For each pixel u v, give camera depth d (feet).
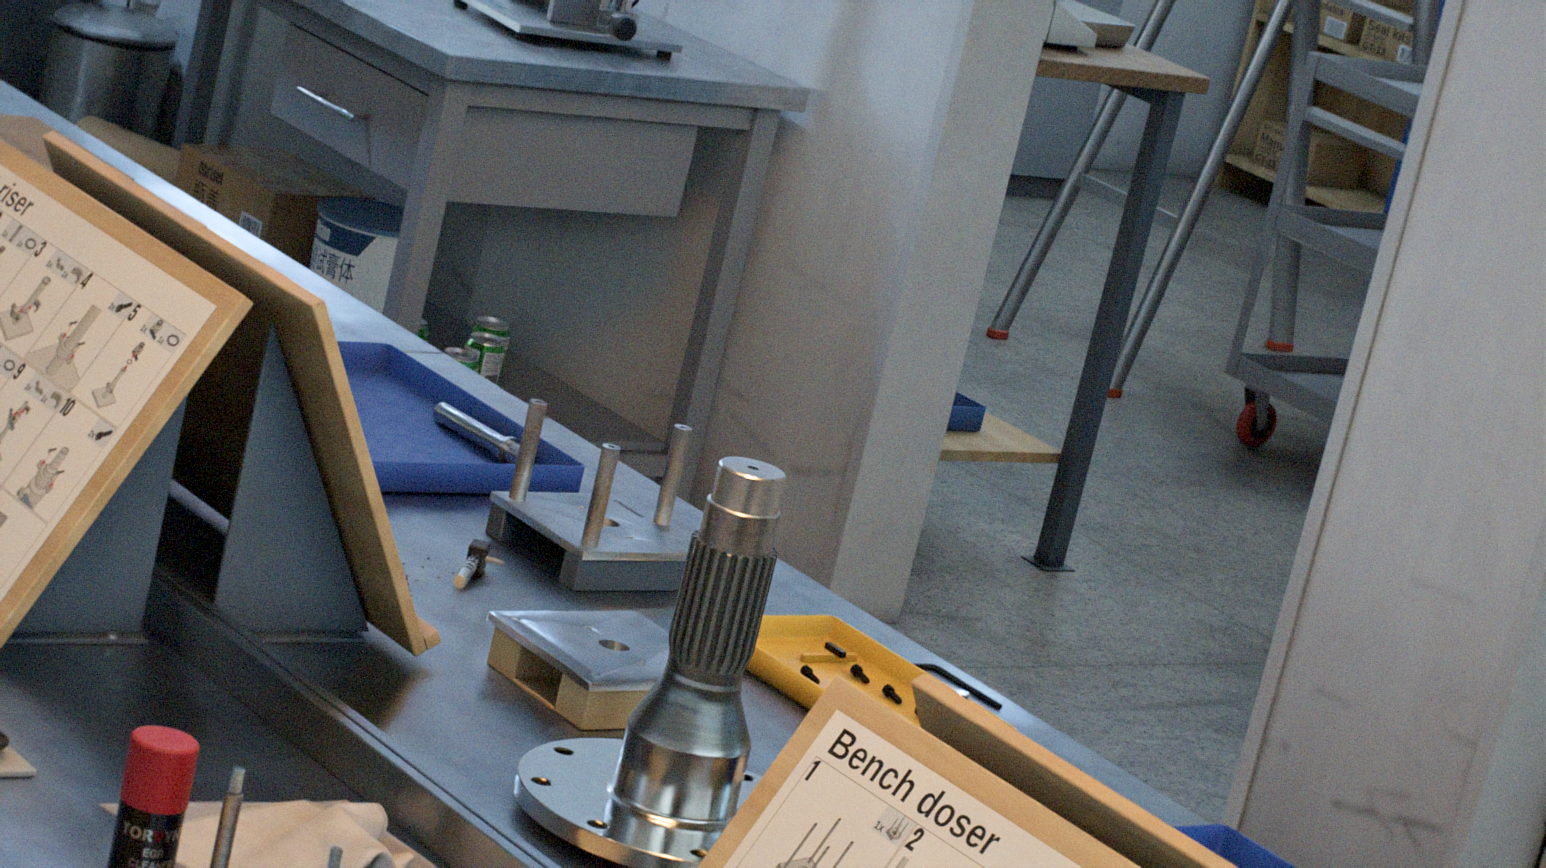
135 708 9.998
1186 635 23.110
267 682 10.121
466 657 10.959
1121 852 8.014
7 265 10.778
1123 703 21.599
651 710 9.900
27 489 10.223
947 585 22.958
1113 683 21.902
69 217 10.719
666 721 9.864
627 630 11.038
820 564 21.756
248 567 10.624
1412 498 18.500
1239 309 32.313
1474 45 18.261
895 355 21.373
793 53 22.027
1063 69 22.427
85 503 10.056
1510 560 18.036
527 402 22.282
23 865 8.902
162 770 8.419
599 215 23.355
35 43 27.441
